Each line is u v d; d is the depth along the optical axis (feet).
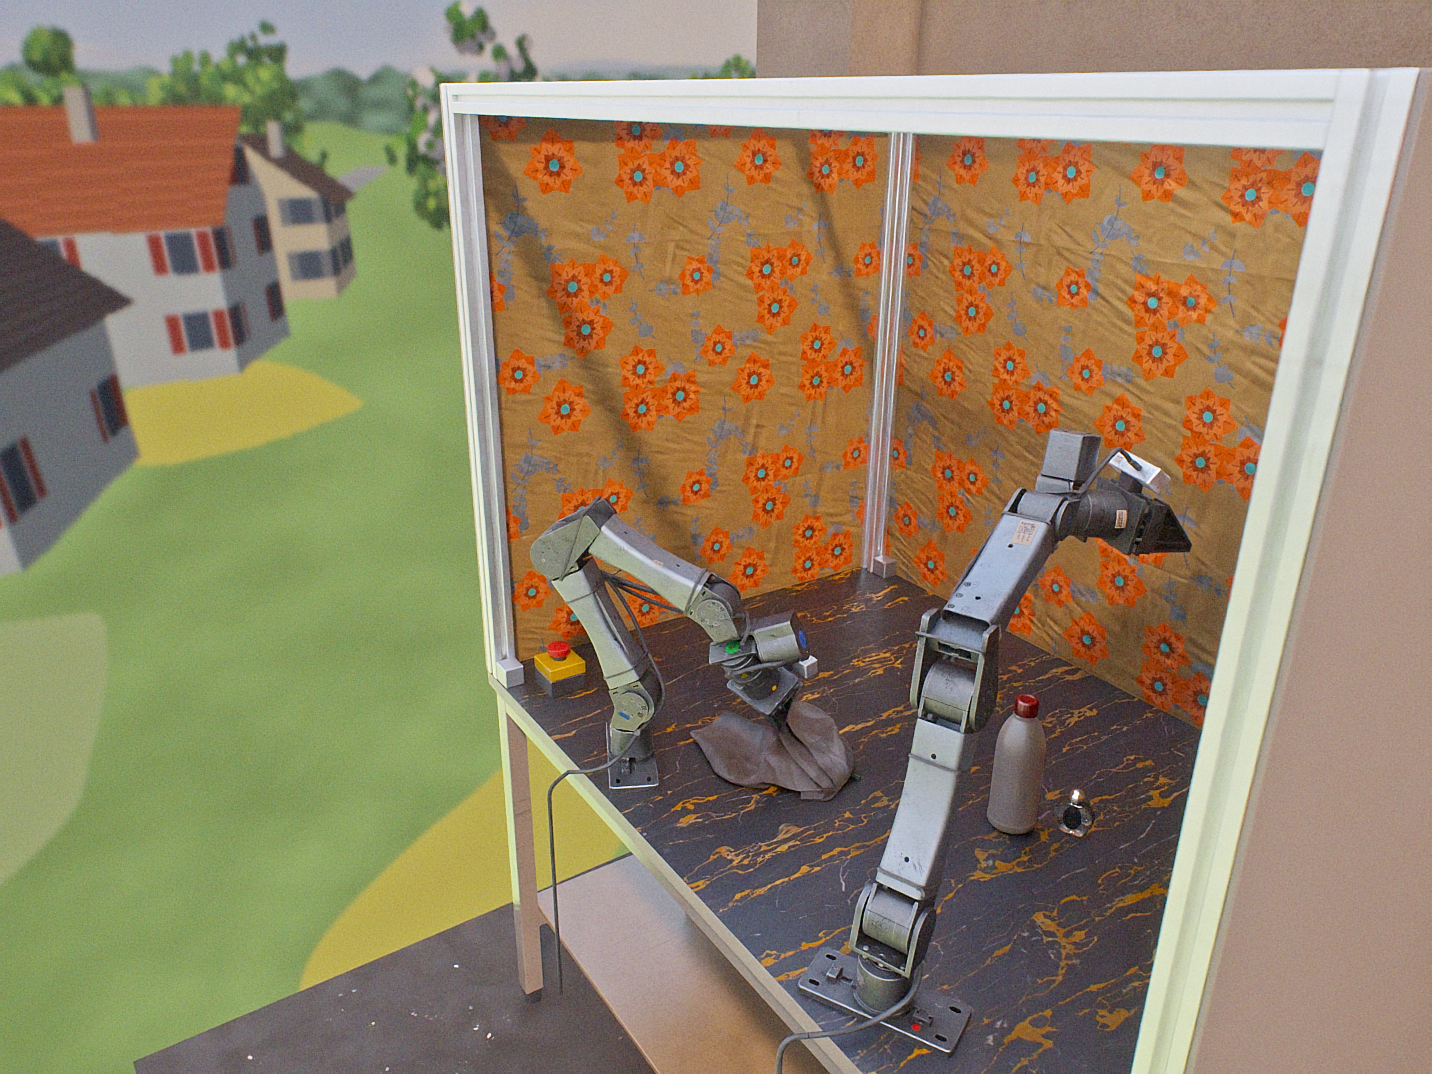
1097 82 2.254
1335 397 1.975
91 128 34.204
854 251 6.991
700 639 6.877
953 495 7.175
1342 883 2.712
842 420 7.405
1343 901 2.757
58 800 34.481
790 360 6.991
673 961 6.658
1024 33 6.416
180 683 37.771
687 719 5.993
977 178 6.463
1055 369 6.263
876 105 2.848
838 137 6.637
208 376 38.298
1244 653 2.248
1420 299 1.966
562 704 6.132
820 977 4.197
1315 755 2.366
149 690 36.974
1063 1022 4.044
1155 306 5.639
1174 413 5.671
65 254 34.448
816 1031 4.039
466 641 45.005
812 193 6.665
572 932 6.883
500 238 5.673
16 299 33.510
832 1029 4.006
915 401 7.300
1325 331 1.996
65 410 35.059
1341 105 1.867
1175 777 5.511
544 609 6.569
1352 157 1.879
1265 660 2.198
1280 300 5.082
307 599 41.160
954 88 2.578
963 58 6.820
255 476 39.701
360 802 41.576
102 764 35.575
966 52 6.791
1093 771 5.555
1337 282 1.960
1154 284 5.618
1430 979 3.419
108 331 35.767
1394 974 3.194
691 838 5.032
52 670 34.840
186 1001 35.954
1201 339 5.458
